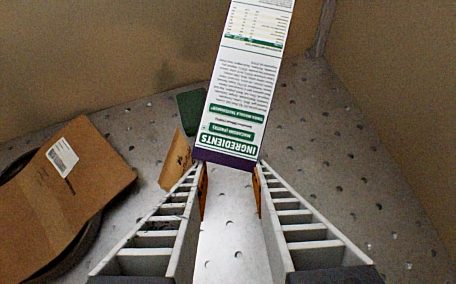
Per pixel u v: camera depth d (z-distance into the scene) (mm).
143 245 84
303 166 461
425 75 330
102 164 451
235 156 137
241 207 433
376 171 444
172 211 100
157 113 550
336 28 506
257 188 122
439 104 320
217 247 404
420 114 360
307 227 83
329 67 576
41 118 532
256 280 376
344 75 532
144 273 77
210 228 420
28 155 488
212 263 393
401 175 436
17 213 439
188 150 332
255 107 138
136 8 401
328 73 567
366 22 414
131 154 504
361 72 473
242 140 137
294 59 597
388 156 456
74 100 522
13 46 380
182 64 529
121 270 76
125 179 433
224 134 138
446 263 356
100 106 559
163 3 408
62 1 352
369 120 492
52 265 398
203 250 404
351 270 63
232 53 140
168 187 297
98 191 426
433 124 340
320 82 556
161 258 74
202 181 128
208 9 441
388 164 448
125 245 79
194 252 99
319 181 444
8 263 379
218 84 140
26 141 545
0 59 389
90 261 413
